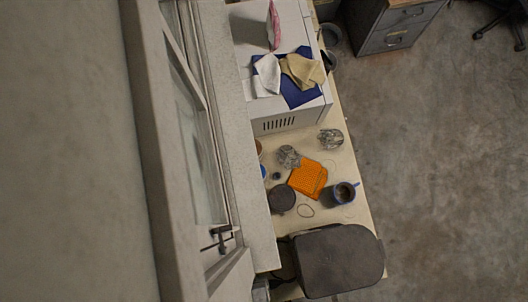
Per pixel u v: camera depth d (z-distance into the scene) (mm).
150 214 256
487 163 2336
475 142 2366
